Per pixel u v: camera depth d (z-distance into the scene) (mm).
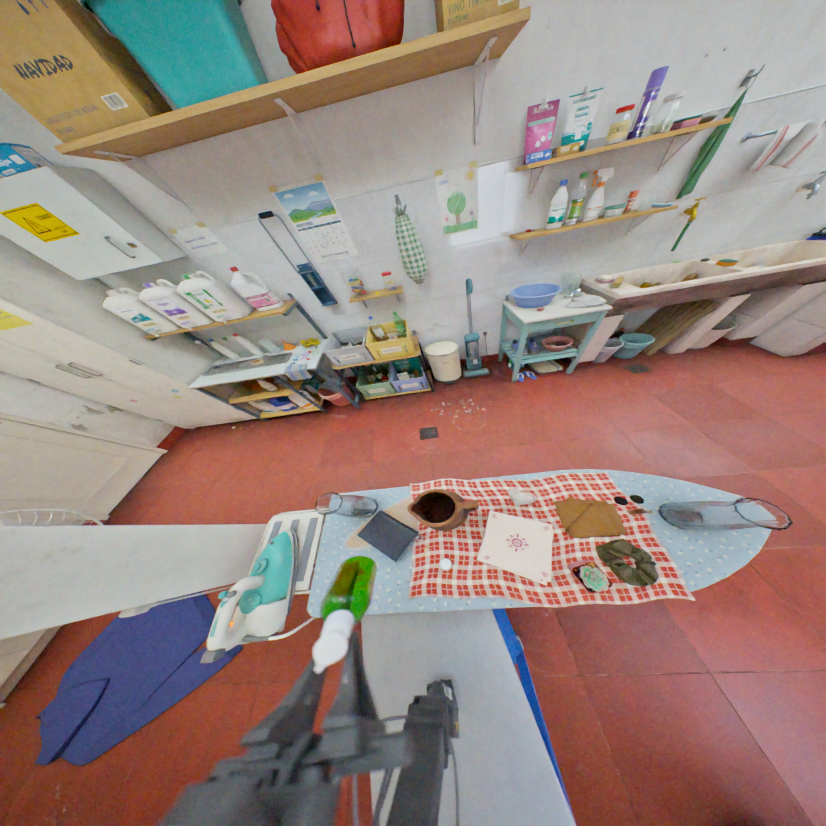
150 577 492
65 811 834
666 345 2045
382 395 2231
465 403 2023
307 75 716
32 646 1162
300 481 1713
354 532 643
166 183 1067
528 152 1033
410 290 1636
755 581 963
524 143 1041
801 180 1240
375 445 1846
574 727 787
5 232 1036
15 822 835
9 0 595
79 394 1725
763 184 1243
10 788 894
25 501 1468
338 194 1148
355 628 1065
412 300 1709
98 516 1720
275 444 2047
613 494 602
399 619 559
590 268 1594
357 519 668
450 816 374
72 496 1644
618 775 714
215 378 1736
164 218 1179
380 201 1182
